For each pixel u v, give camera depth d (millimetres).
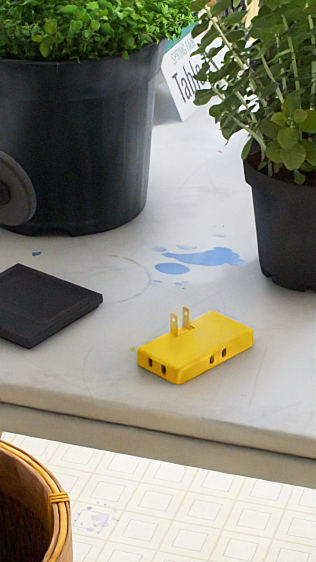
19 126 1165
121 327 1086
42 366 1037
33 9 1195
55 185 1188
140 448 999
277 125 1047
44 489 1713
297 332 1082
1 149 1185
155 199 1282
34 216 1206
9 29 1125
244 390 1011
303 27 1119
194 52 1092
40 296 1109
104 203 1211
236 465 981
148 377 1025
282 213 1103
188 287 1141
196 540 2039
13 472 1773
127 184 1220
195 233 1224
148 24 1167
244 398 1002
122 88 1160
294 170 1110
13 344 1063
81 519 2079
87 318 1097
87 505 2109
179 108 1439
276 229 1115
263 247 1139
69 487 2147
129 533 2052
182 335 1050
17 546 1836
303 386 1016
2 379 1021
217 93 1149
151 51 1165
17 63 1125
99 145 1180
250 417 982
